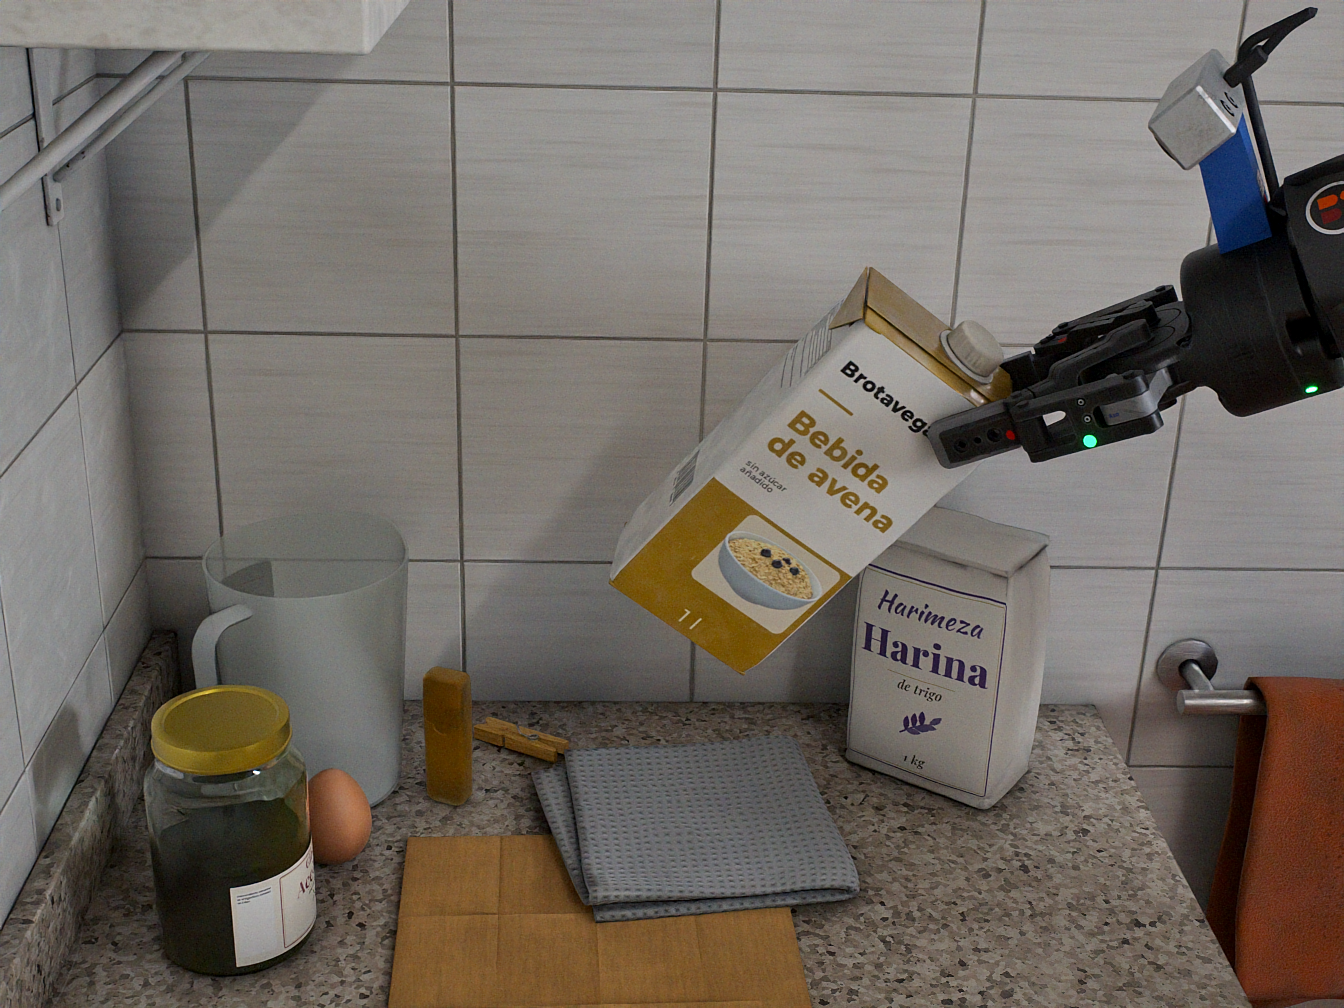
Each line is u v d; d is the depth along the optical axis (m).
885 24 0.978
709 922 0.922
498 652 1.128
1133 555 1.117
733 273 1.032
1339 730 1.089
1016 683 1.006
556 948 0.898
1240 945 1.151
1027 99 0.999
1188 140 0.676
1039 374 0.814
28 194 0.857
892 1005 0.871
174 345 1.037
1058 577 1.122
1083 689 1.156
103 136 0.877
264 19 0.455
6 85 0.823
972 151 1.009
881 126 1.001
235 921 0.857
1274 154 1.017
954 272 1.038
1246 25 0.986
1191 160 0.678
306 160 0.996
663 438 1.073
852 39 0.981
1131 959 0.910
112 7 0.452
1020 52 0.987
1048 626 1.136
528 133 0.995
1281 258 0.701
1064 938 0.925
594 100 0.989
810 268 1.033
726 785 1.024
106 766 0.961
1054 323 1.053
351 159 0.997
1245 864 1.125
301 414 1.057
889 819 1.025
